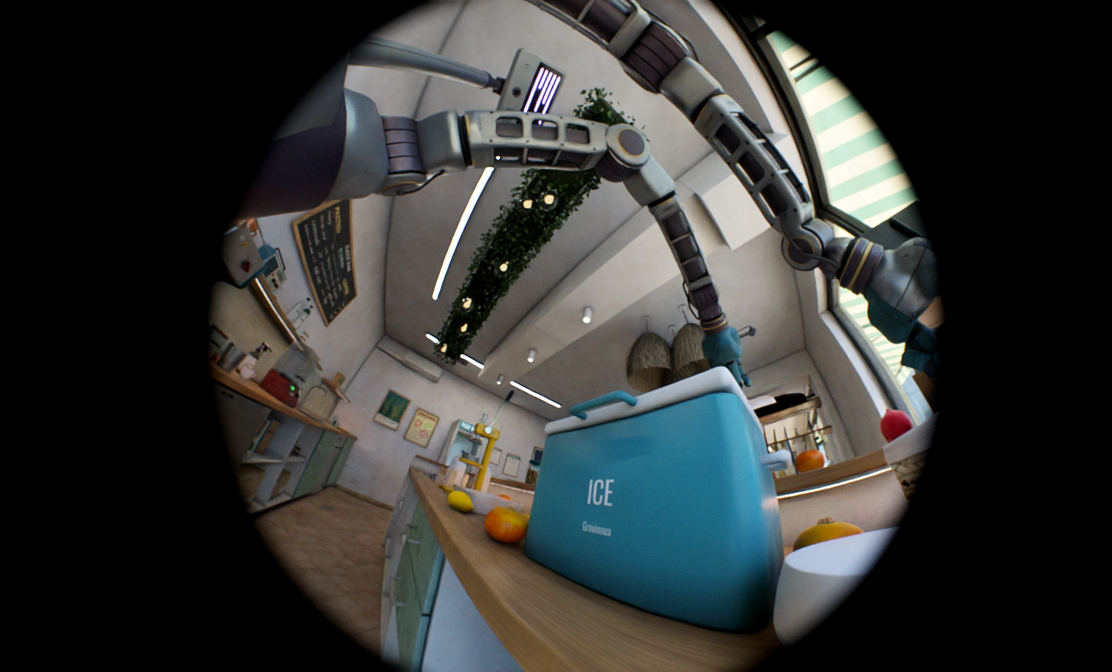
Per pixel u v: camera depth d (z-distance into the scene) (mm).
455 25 551
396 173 250
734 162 254
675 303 2163
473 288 1652
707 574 111
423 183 320
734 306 2035
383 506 2355
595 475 264
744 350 2509
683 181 1188
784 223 241
